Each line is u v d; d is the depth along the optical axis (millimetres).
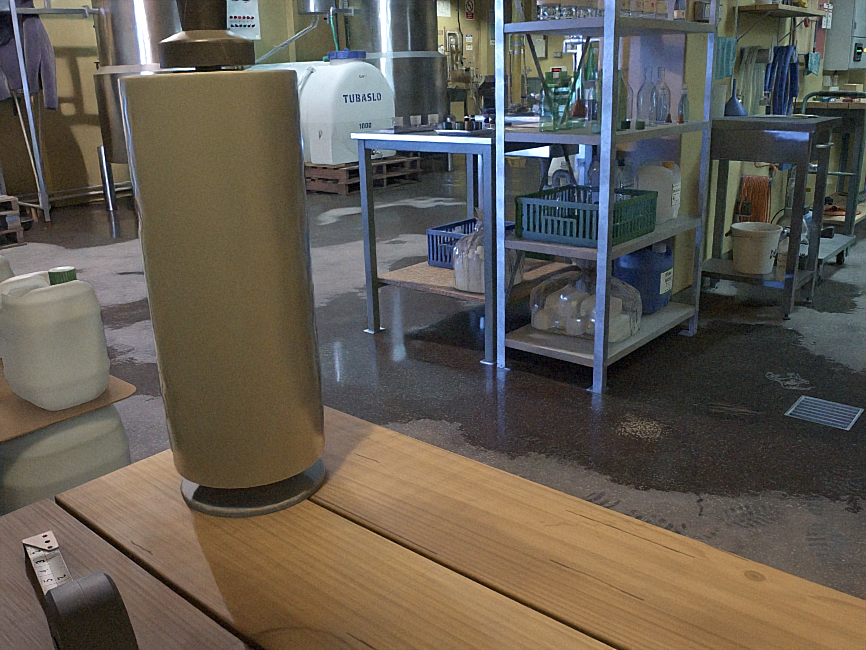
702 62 3204
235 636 392
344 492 526
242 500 508
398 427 2518
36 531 488
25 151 7125
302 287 486
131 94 429
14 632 396
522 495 515
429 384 2857
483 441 2405
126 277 4563
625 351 2815
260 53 8873
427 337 3362
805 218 4040
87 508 514
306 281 491
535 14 11605
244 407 475
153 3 6125
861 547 1806
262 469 490
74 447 1379
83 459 1394
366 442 597
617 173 3075
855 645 369
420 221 5968
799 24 4113
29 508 515
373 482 538
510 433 2452
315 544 468
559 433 2441
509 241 2820
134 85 425
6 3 5608
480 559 449
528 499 510
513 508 500
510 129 3087
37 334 1302
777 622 388
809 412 2539
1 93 5881
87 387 1381
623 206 2662
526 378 2883
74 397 1368
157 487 539
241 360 466
